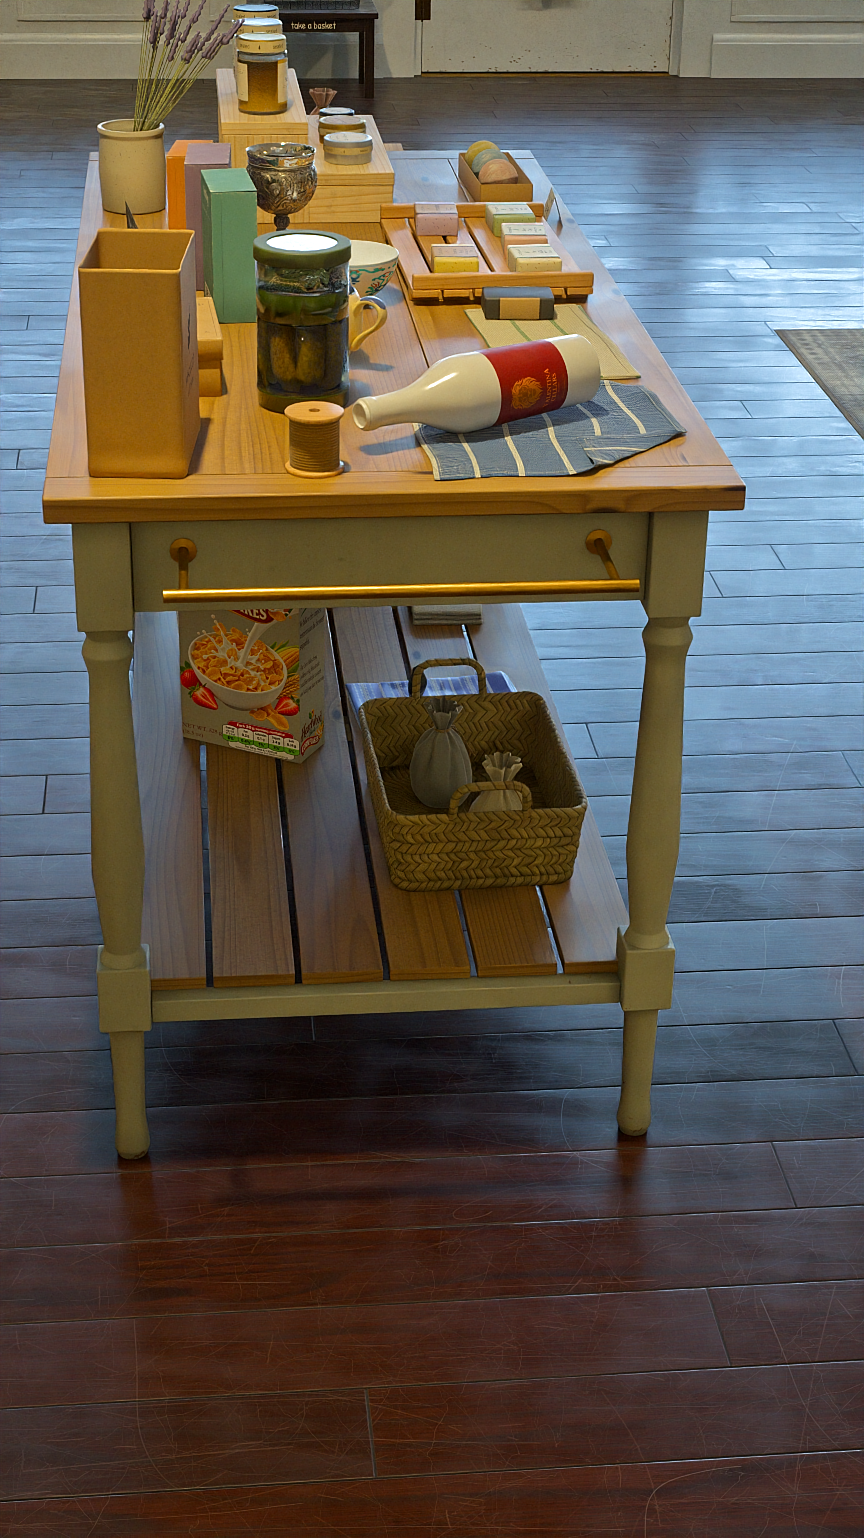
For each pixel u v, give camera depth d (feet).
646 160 24.637
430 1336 7.955
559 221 10.763
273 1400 7.660
